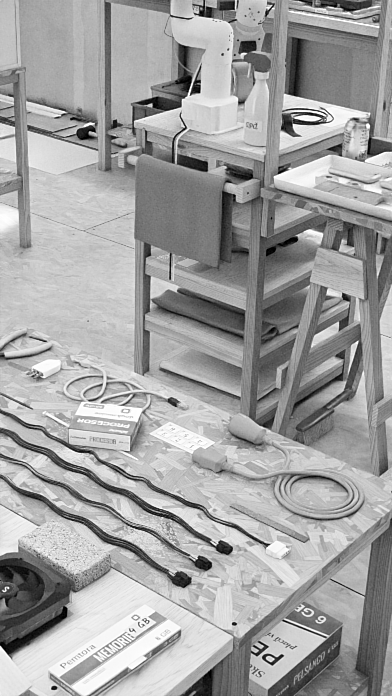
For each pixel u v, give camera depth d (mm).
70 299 4112
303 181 2876
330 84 5177
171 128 3063
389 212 2627
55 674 1261
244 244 3027
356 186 2826
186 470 1706
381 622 1752
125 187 5241
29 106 6378
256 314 3081
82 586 1416
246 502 1635
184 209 3001
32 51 6341
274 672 1711
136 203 3110
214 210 2938
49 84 6343
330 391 3555
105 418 1775
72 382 1940
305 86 5267
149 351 3442
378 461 2992
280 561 1515
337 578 2724
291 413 3424
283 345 3256
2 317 3960
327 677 1801
